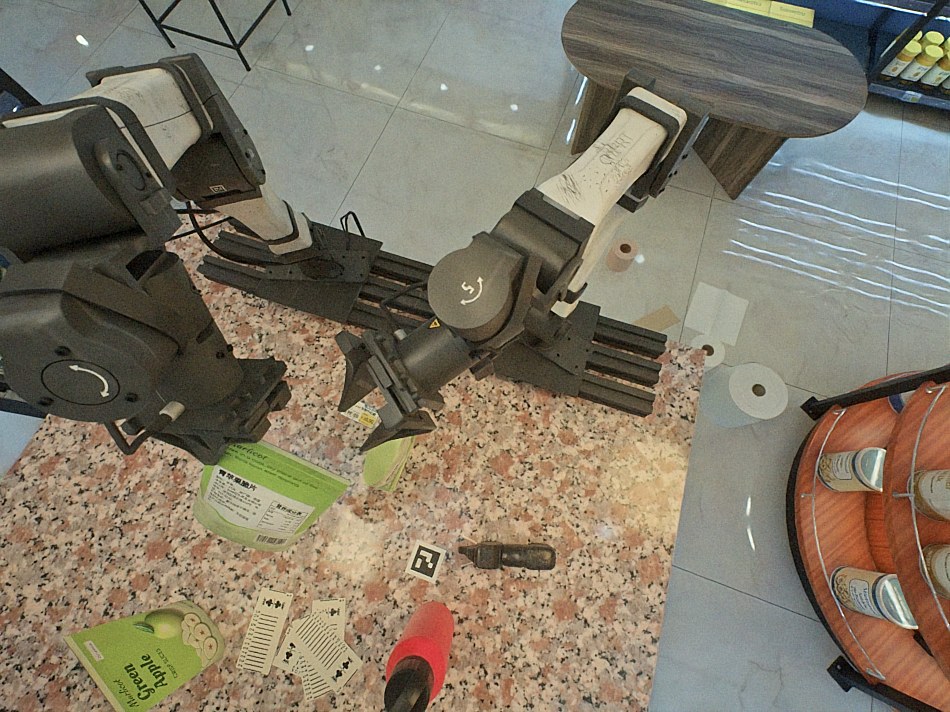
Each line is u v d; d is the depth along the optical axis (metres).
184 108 0.363
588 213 0.350
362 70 2.121
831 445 1.412
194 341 0.288
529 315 0.646
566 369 0.752
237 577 0.690
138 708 0.500
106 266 0.221
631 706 0.640
